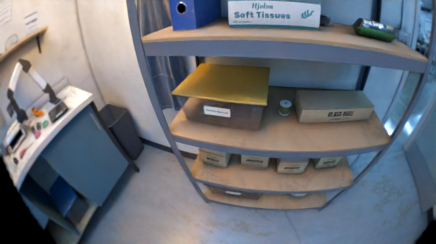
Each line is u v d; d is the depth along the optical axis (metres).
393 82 0.594
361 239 0.334
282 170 0.657
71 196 0.363
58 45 0.678
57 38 0.655
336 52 0.266
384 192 0.605
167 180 1.063
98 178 0.627
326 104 0.498
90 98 0.677
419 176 0.409
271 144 0.452
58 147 0.382
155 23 0.687
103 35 0.867
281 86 0.760
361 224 0.464
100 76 1.096
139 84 0.991
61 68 0.737
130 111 1.195
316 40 0.267
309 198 0.764
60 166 0.348
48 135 0.320
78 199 0.461
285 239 0.585
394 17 0.449
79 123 0.587
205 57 0.782
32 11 0.297
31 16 0.271
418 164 0.509
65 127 0.472
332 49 0.266
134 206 0.761
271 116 0.570
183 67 0.784
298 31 0.332
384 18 0.476
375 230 0.329
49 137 0.323
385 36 0.285
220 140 0.478
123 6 0.730
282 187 0.595
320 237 0.521
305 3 0.318
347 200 0.726
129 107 1.169
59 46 0.691
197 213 0.817
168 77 0.800
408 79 2.196
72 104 0.579
